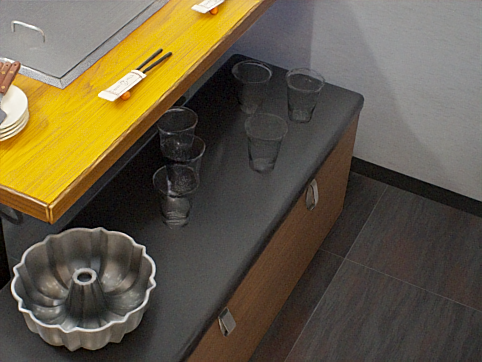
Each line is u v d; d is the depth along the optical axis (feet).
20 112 5.326
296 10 8.121
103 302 5.409
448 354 7.220
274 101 7.359
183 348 5.362
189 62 6.126
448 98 7.925
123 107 5.677
